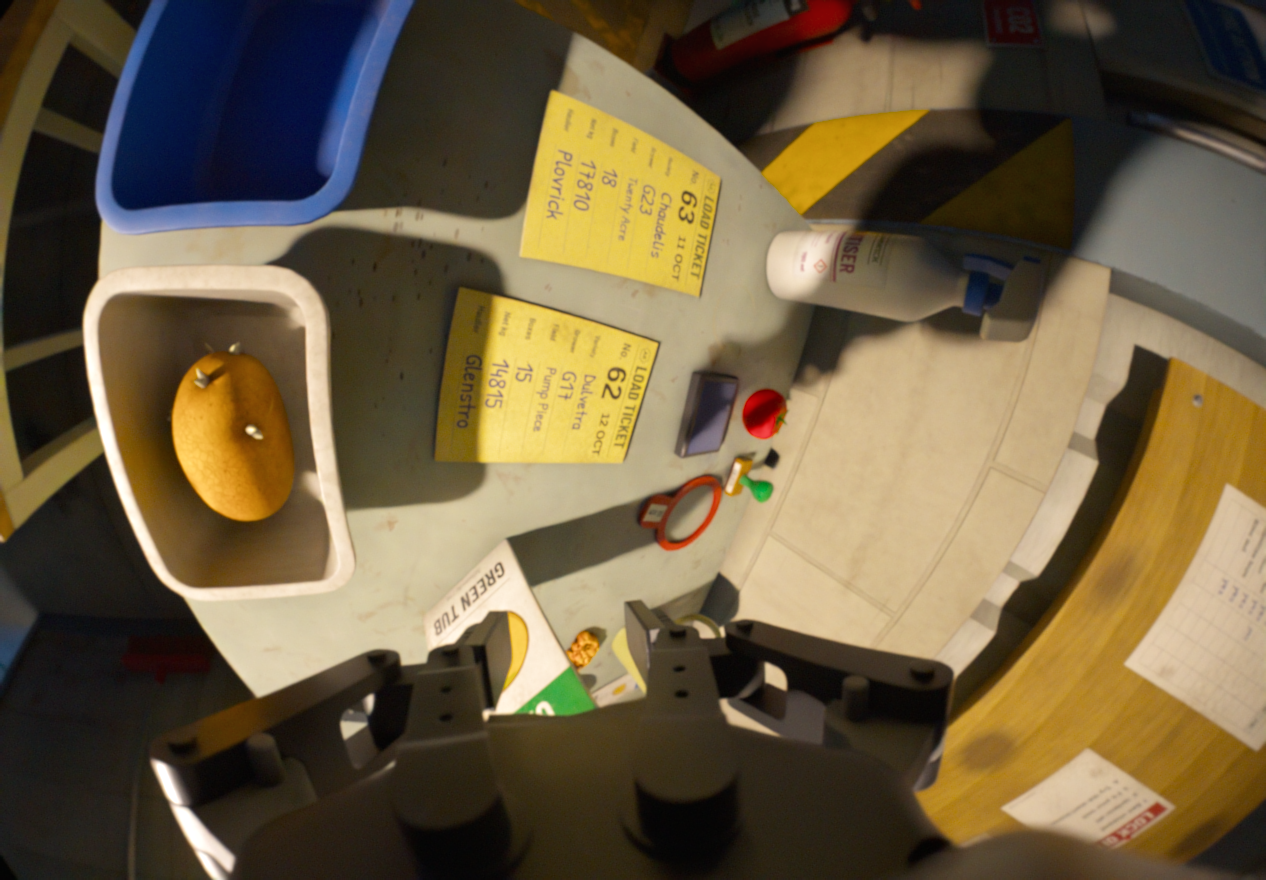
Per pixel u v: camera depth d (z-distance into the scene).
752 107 0.430
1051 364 0.185
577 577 0.301
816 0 0.203
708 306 0.266
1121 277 0.108
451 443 0.176
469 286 0.152
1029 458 0.208
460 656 0.063
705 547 0.445
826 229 0.372
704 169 0.200
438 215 0.126
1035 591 0.225
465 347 0.161
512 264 0.161
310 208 0.062
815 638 0.064
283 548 0.107
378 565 0.172
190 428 0.056
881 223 0.308
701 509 0.392
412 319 0.140
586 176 0.158
